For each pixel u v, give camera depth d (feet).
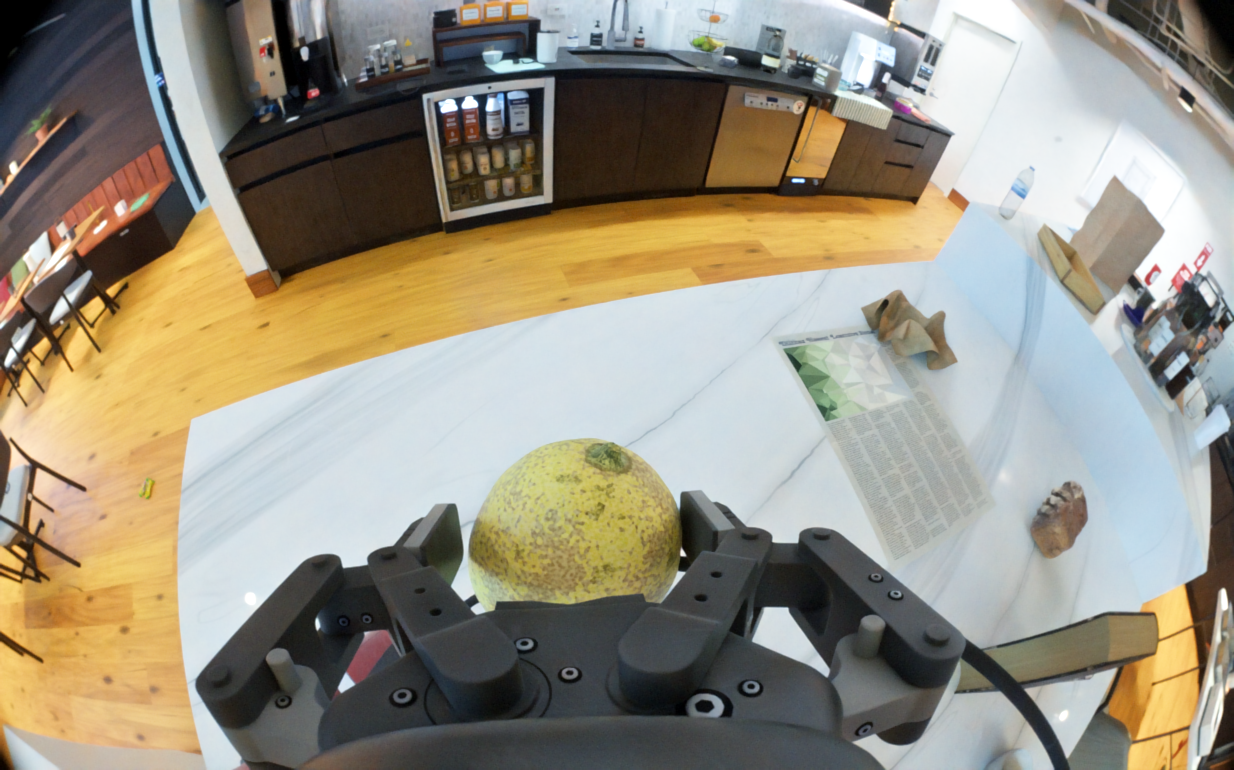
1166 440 1.403
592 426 1.868
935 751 1.132
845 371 2.212
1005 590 1.549
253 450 1.597
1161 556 1.296
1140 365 1.782
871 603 0.234
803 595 0.332
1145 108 3.038
